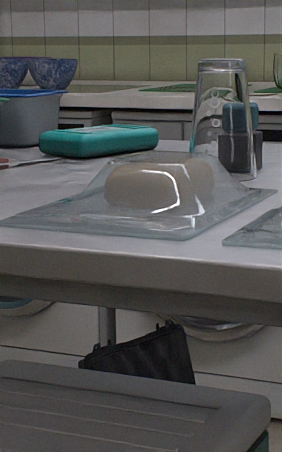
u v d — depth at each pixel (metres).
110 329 3.095
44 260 0.886
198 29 3.374
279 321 0.848
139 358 2.365
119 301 0.908
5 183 1.241
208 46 3.370
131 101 2.772
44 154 1.518
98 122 2.934
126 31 3.482
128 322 2.964
